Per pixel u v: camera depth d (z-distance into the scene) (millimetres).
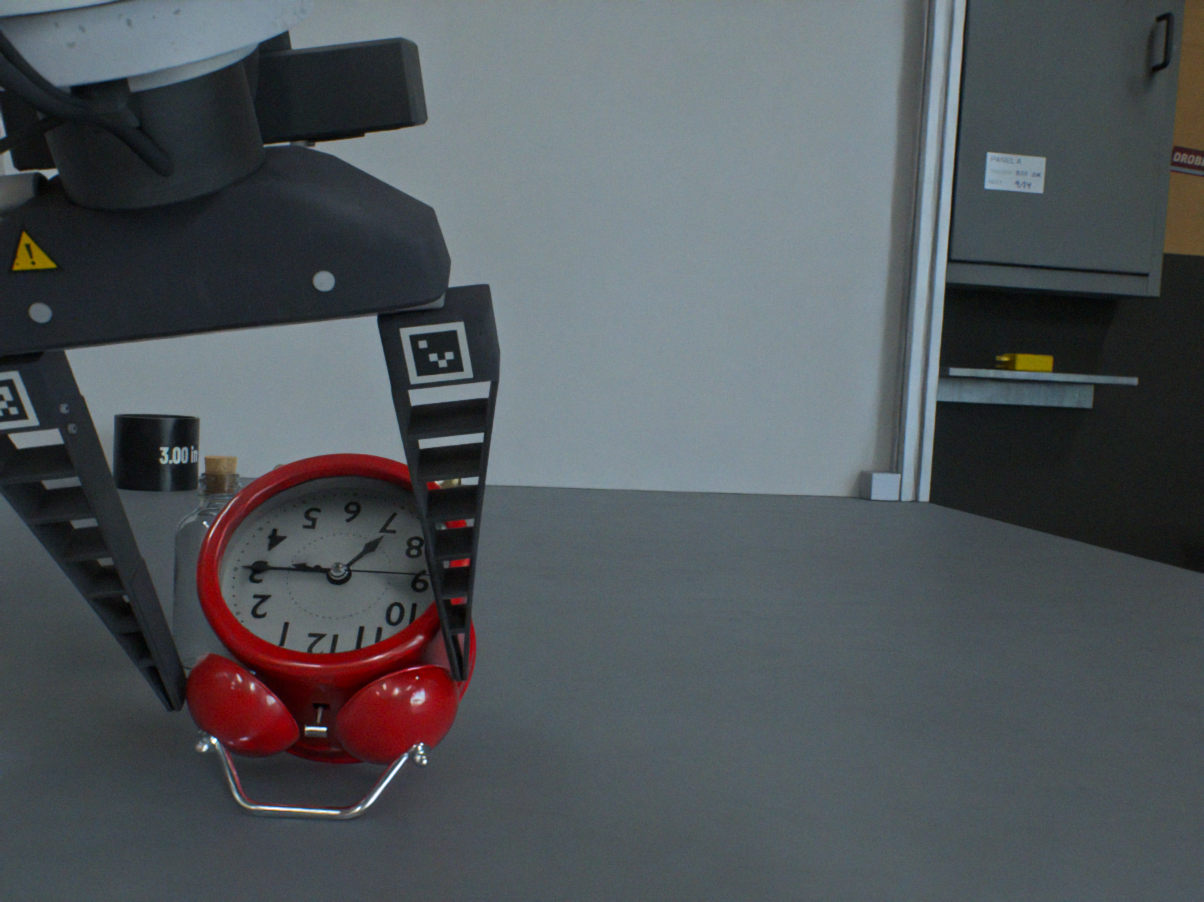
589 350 1519
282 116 370
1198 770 505
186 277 325
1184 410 1946
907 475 1568
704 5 1509
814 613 799
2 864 357
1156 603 904
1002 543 1204
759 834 410
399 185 1460
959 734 539
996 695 611
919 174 1549
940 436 1869
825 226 1561
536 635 693
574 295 1510
